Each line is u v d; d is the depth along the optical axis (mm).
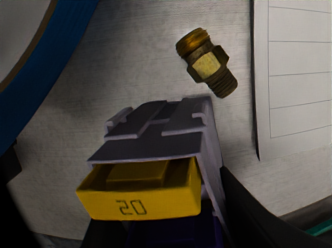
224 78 75
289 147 100
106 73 61
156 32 72
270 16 88
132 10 65
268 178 104
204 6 81
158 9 71
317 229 1039
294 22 94
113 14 60
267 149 94
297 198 116
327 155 123
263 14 86
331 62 106
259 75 88
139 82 70
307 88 101
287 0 91
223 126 90
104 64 60
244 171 97
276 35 90
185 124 50
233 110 92
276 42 91
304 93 100
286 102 96
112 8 60
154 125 51
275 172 106
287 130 98
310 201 122
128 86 67
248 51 93
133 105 69
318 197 125
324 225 1071
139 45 68
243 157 96
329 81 107
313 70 102
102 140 60
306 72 100
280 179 108
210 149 50
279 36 91
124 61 65
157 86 74
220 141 90
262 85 90
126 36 65
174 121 52
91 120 57
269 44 89
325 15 102
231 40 89
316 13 99
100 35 58
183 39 65
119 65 64
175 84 78
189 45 65
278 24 90
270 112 93
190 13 78
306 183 118
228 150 92
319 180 123
